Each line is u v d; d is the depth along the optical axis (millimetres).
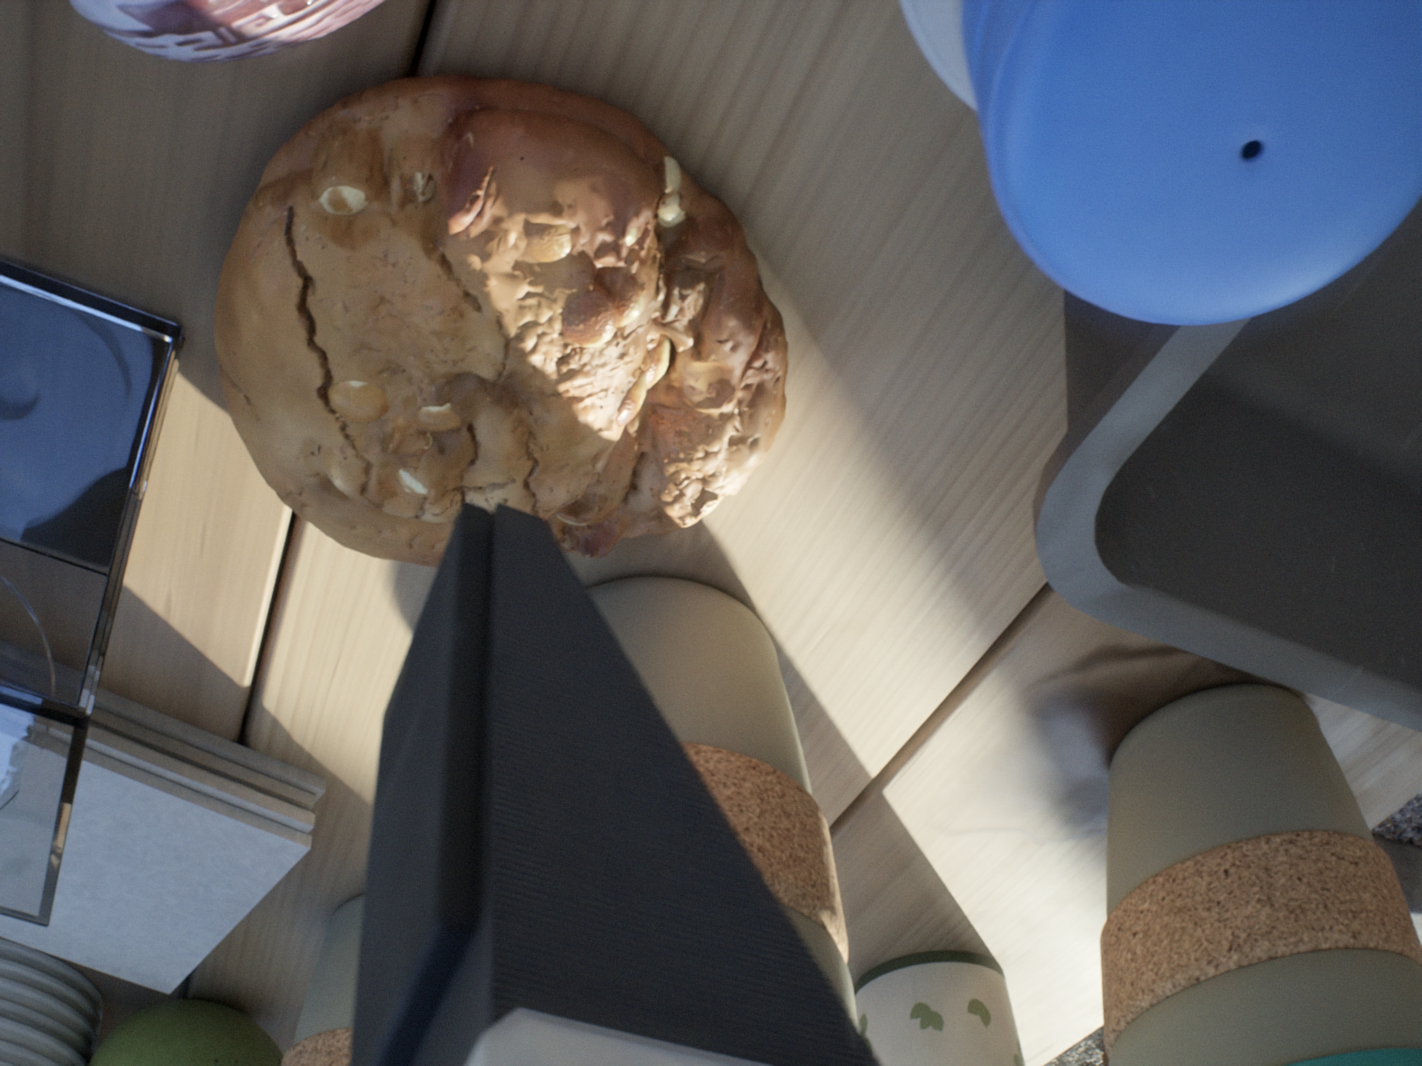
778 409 259
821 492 294
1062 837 406
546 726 72
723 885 70
